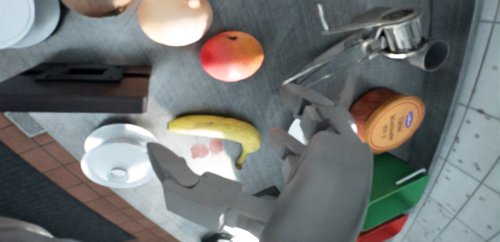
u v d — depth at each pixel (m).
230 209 0.111
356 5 0.330
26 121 1.095
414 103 0.402
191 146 0.404
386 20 0.316
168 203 0.123
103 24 0.258
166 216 0.499
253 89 0.372
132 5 0.255
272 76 0.368
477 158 0.437
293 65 0.366
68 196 1.457
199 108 0.366
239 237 0.641
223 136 0.370
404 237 0.875
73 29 0.251
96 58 0.279
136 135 0.353
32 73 0.227
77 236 1.723
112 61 0.288
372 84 0.434
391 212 0.565
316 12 0.303
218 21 0.296
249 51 0.263
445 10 0.345
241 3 0.289
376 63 0.407
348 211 0.091
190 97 0.351
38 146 1.197
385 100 0.398
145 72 0.270
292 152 0.204
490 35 0.314
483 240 0.490
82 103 0.185
